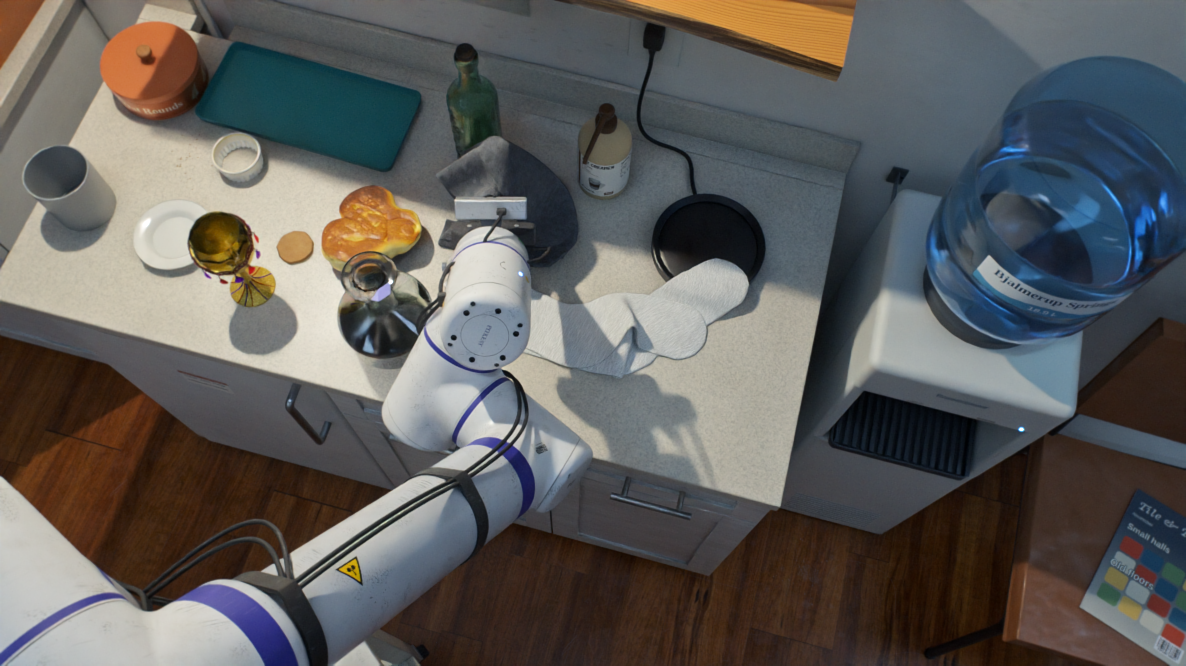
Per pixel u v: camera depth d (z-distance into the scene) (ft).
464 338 3.516
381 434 5.701
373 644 5.389
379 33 5.323
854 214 5.821
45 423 7.735
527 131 5.420
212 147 5.315
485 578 7.412
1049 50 4.250
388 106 5.434
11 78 5.432
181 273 5.037
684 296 5.025
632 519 6.148
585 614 7.341
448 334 3.505
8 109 5.435
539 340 4.943
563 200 5.111
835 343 5.874
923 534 7.649
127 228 5.120
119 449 7.679
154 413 7.795
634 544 6.895
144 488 7.574
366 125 5.384
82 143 5.297
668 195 5.302
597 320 4.993
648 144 5.416
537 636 7.271
